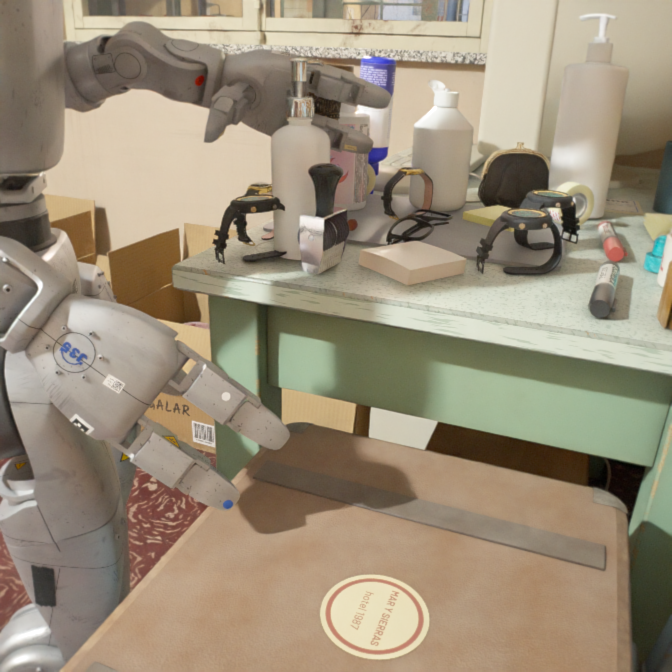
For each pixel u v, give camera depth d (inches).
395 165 44.83
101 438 17.02
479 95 57.98
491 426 24.98
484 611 16.68
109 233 78.43
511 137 42.91
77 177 77.11
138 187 74.53
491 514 20.28
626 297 23.91
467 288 24.17
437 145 33.34
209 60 25.39
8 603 46.46
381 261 25.27
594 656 15.46
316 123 27.82
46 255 23.04
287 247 26.45
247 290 24.62
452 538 19.21
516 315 21.82
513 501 20.91
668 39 39.04
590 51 33.23
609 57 33.11
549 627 16.25
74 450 21.15
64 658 24.87
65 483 21.33
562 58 40.41
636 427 22.94
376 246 28.86
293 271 25.29
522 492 21.36
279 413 29.94
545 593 17.30
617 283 25.39
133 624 15.89
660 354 20.05
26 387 20.18
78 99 26.55
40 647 25.11
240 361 27.20
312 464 22.43
